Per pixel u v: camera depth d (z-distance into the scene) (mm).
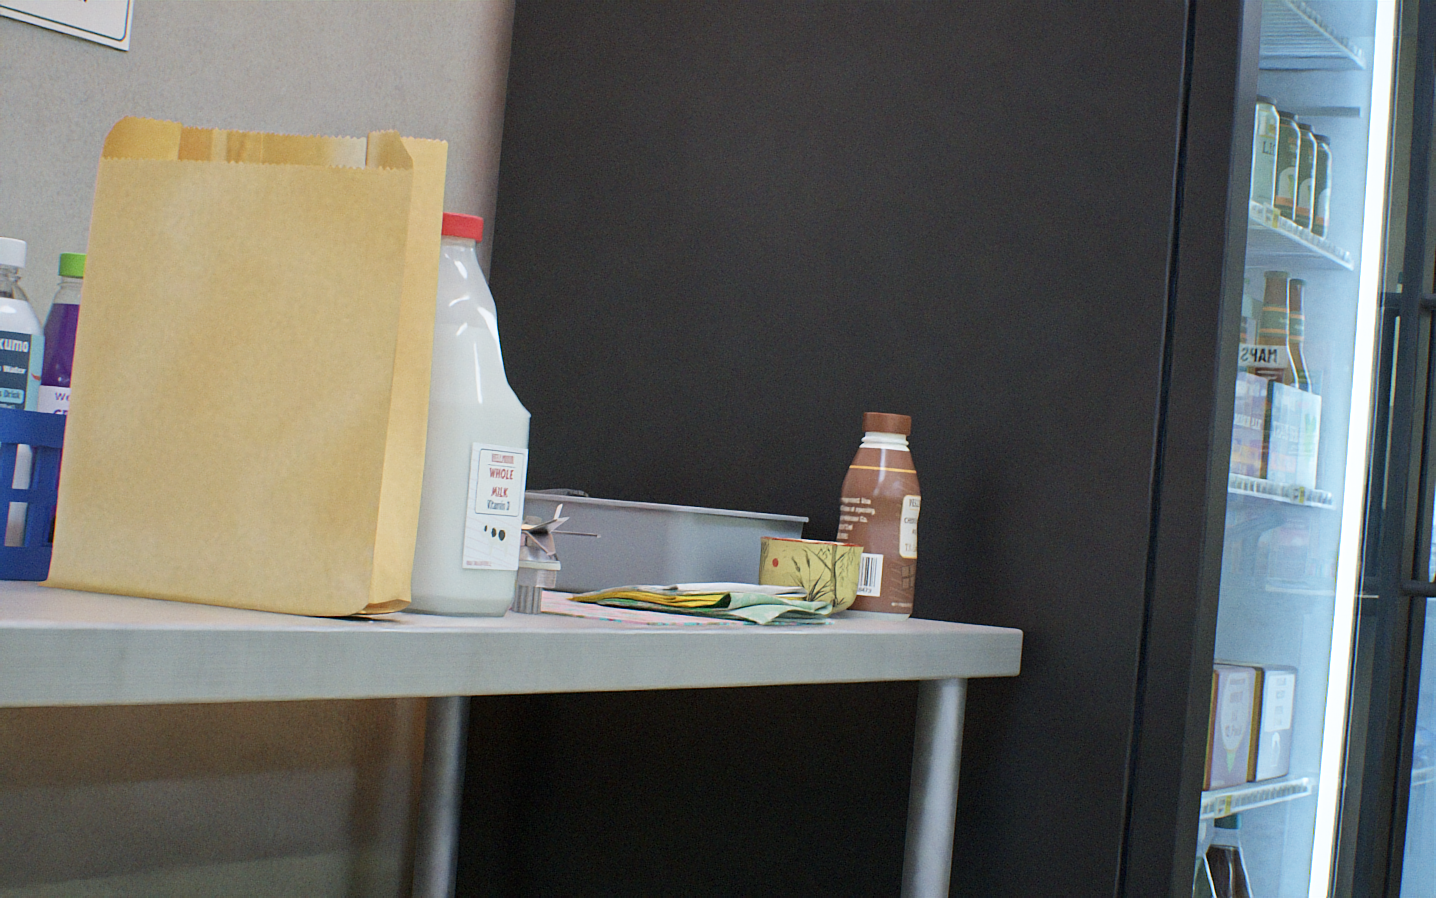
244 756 2245
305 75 2262
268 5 2210
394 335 1344
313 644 1274
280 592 1348
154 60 2084
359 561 1338
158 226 1386
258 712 2259
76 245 2018
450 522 1480
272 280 1363
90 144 2024
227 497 1359
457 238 1528
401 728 2454
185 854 2180
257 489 1355
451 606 1484
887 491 2059
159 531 1370
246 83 2191
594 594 1834
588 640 1507
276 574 1349
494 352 1514
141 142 1406
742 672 1681
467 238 1524
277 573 1349
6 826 1983
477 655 1405
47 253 1989
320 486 1347
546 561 1611
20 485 1475
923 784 2077
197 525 1363
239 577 1355
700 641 1628
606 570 2037
